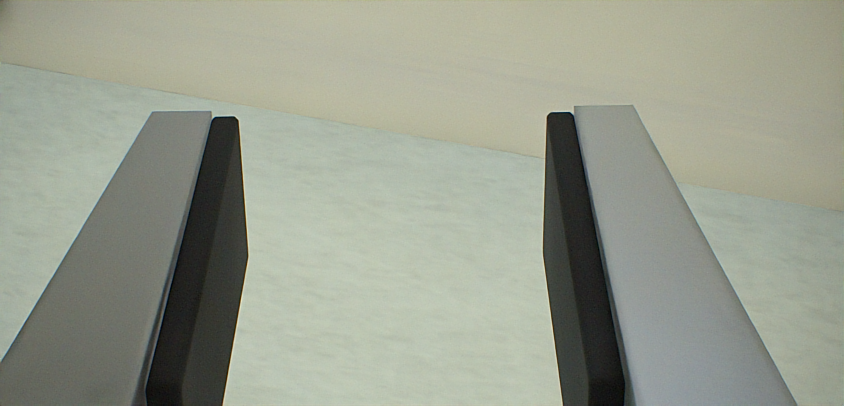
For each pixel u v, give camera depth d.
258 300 0.386
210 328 0.096
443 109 0.365
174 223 0.097
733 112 0.334
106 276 0.091
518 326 0.373
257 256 0.392
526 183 0.393
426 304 0.380
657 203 0.098
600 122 0.109
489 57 0.342
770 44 0.311
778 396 0.080
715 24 0.311
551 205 0.108
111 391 0.081
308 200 0.399
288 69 0.370
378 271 0.386
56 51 0.394
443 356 0.372
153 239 0.095
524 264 0.381
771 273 0.372
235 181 0.109
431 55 0.348
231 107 0.416
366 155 0.403
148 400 0.084
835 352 0.360
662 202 0.098
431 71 0.353
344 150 0.405
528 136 0.365
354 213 0.395
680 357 0.083
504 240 0.386
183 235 0.098
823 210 0.378
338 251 0.390
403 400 0.368
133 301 0.089
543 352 0.369
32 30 0.388
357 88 0.368
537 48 0.334
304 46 0.360
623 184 0.101
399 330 0.377
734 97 0.329
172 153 0.105
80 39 0.386
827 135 0.331
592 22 0.321
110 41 0.382
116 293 0.090
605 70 0.334
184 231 0.098
